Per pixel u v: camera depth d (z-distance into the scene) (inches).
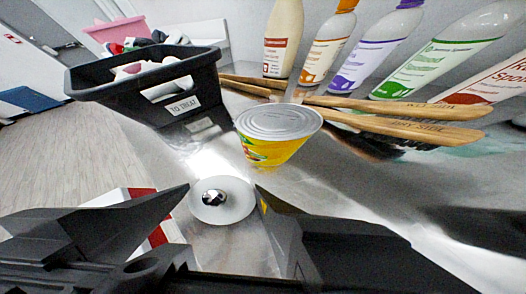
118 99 7.33
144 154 9.34
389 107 6.95
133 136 11.03
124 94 7.25
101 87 6.19
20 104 99.48
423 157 6.16
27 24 76.81
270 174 6.81
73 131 79.67
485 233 4.26
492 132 6.43
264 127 4.05
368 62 7.77
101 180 50.12
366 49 7.28
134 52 12.84
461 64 8.11
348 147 7.14
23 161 66.83
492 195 4.86
